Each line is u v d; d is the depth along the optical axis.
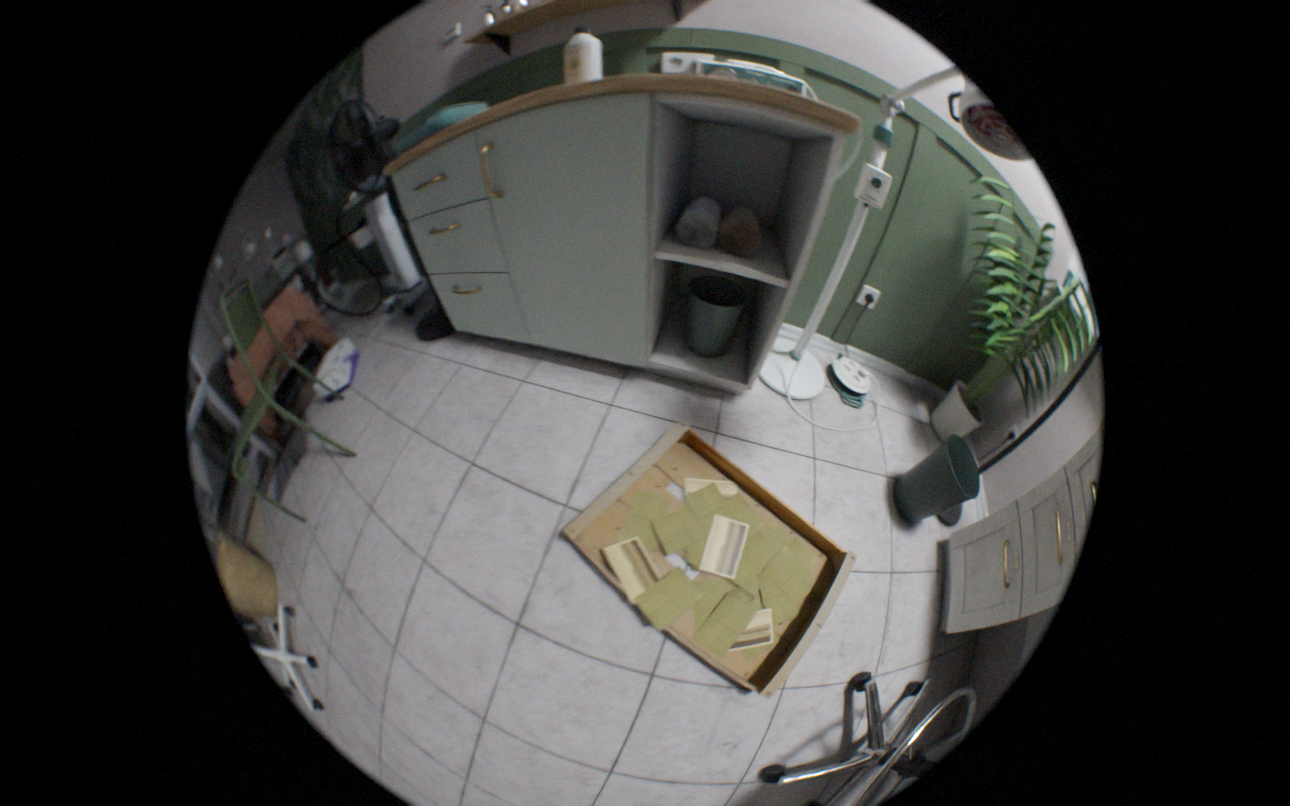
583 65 0.267
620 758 0.255
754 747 0.253
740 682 0.348
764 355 0.646
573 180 0.405
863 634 0.398
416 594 0.446
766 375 0.877
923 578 0.444
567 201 0.446
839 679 0.334
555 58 0.348
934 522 0.546
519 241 0.548
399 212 0.608
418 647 0.355
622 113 0.281
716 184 0.650
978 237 0.313
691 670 0.411
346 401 0.806
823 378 0.883
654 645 0.450
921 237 0.486
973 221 0.290
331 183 0.656
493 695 0.328
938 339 0.705
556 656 0.421
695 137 0.540
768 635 0.436
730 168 0.593
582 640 0.450
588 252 0.540
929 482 0.473
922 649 0.294
